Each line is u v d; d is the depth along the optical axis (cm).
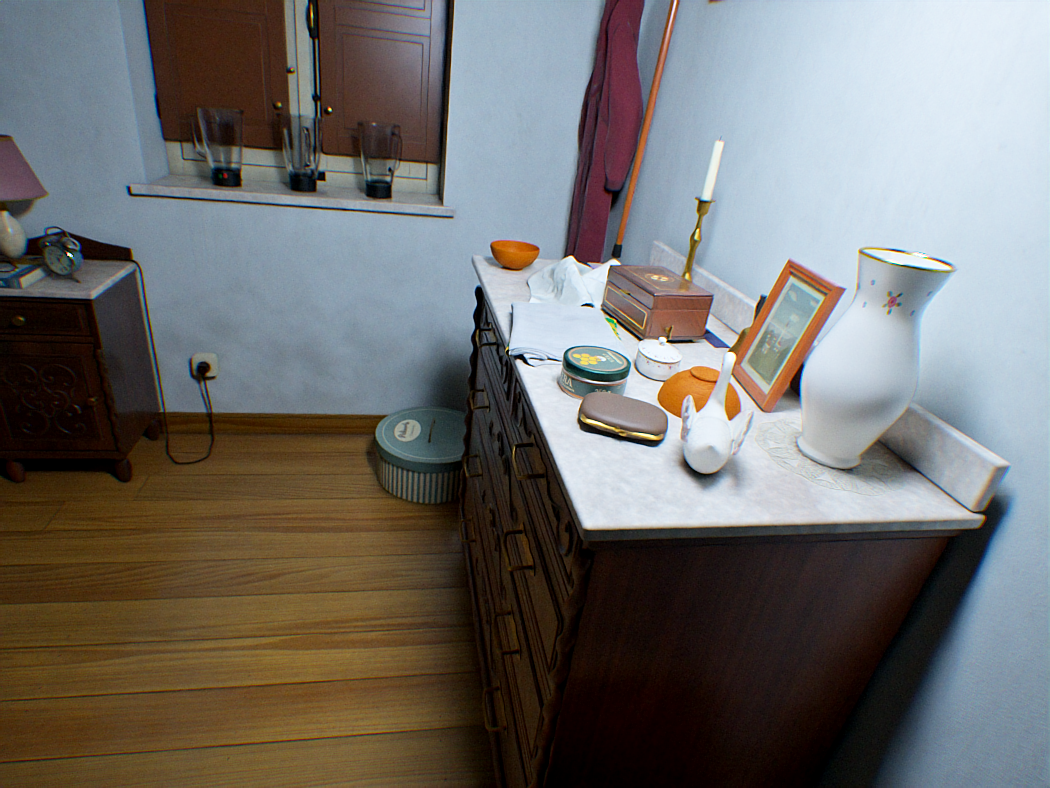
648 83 173.0
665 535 62.8
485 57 188.8
